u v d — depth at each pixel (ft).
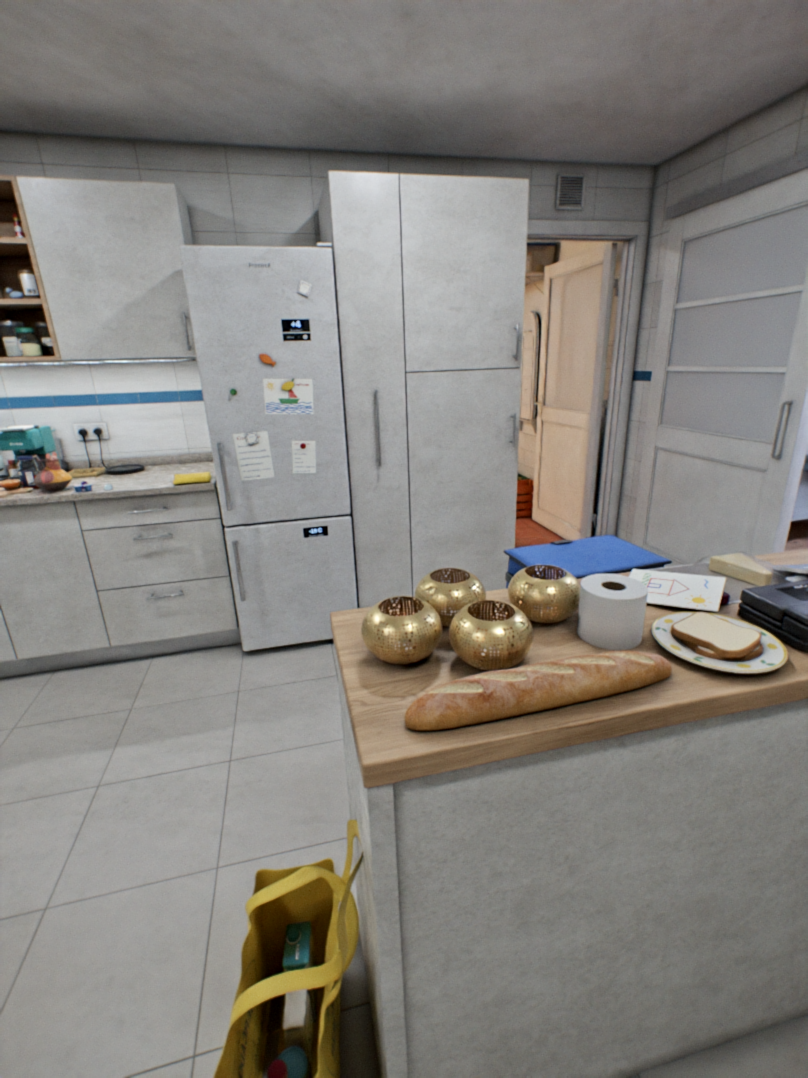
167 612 8.459
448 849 2.523
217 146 8.255
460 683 2.454
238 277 6.940
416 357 8.107
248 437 7.573
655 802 2.765
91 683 8.163
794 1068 3.596
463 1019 2.960
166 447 9.440
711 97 7.315
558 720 2.429
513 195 7.706
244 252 6.868
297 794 5.927
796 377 7.460
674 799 2.793
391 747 2.295
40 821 5.715
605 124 8.011
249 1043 3.476
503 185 7.633
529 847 2.650
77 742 6.890
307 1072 3.293
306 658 8.629
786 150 7.475
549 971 3.008
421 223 7.537
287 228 8.813
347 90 6.728
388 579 9.190
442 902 2.627
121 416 9.119
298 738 6.803
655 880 2.973
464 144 8.539
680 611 3.401
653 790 2.732
